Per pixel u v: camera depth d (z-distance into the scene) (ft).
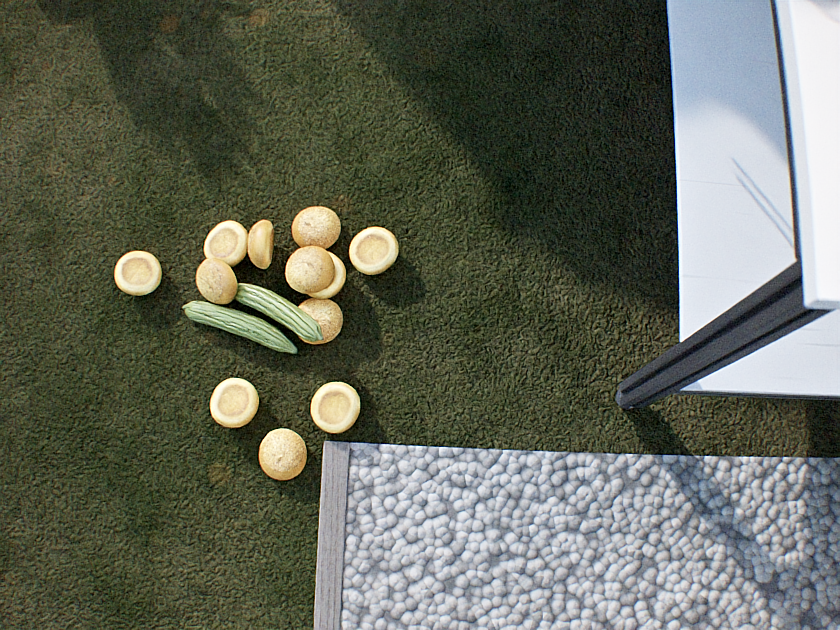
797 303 2.071
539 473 4.202
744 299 2.477
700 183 3.715
